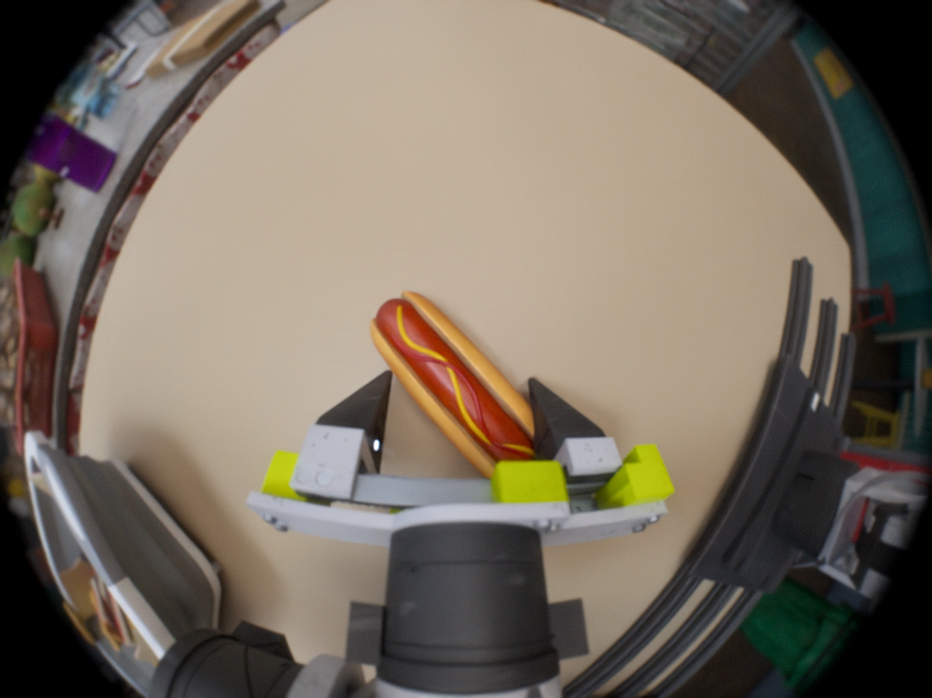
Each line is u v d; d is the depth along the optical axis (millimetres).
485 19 204
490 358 189
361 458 108
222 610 180
